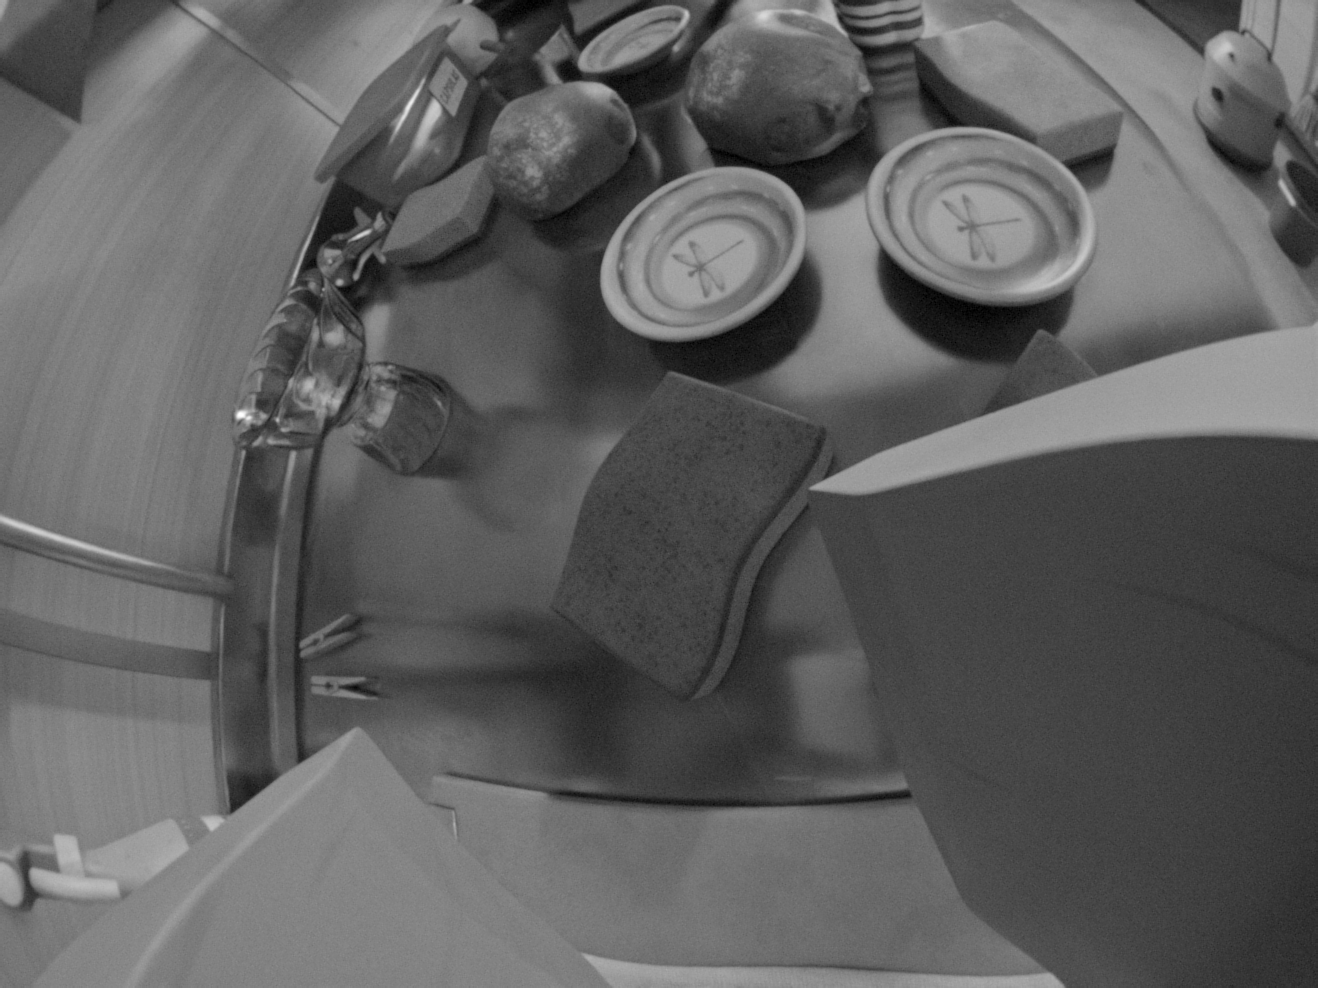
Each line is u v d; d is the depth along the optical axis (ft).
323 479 1.111
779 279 0.590
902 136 0.646
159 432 0.848
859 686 0.502
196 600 0.881
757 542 0.528
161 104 0.721
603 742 0.615
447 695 0.751
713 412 0.569
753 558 0.543
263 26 1.001
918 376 0.558
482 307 0.972
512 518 0.780
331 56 1.349
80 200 0.557
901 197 0.581
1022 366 0.425
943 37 0.556
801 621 0.551
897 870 0.399
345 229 1.390
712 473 0.550
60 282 0.552
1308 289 1.594
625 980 0.468
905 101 0.660
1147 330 0.423
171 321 0.882
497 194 0.912
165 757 0.683
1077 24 3.169
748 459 0.536
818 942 0.403
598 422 0.752
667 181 0.838
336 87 1.396
